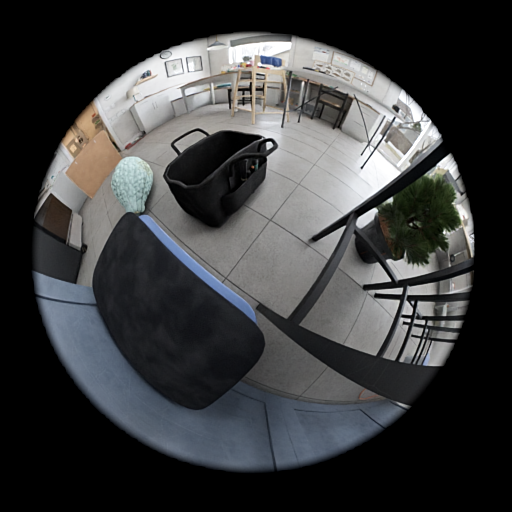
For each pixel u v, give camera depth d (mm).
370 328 391
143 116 765
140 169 403
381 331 376
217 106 1385
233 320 156
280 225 532
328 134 950
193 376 124
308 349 99
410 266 484
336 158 746
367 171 753
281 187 597
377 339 364
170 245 218
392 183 117
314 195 591
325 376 333
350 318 416
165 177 322
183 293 163
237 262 486
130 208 440
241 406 201
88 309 117
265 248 502
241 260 487
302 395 304
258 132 815
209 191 328
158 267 172
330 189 614
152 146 856
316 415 177
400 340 324
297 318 185
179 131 927
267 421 146
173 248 216
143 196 495
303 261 489
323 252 501
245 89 776
